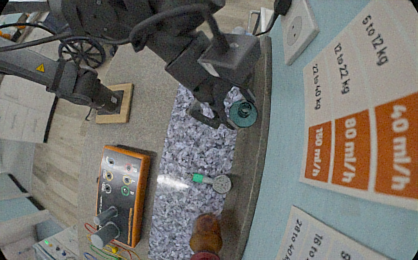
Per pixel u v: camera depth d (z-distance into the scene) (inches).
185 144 13.82
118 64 15.67
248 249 8.07
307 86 5.60
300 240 3.81
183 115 14.31
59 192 45.24
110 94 12.33
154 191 13.10
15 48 2.24
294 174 5.80
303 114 5.93
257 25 27.88
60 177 46.60
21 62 3.86
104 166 11.70
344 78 3.29
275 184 7.43
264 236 6.70
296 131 6.37
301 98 6.24
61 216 43.01
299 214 4.46
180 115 14.31
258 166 9.70
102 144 13.89
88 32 3.87
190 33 5.48
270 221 6.68
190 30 4.86
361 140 2.55
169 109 14.52
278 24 9.90
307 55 5.73
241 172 13.44
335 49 3.61
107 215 9.50
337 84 3.64
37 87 37.88
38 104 40.37
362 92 2.58
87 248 11.44
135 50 5.39
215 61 4.23
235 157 13.69
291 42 6.71
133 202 11.17
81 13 2.80
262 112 10.47
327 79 4.19
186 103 14.52
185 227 12.40
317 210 3.70
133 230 10.71
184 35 5.28
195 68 5.96
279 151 7.89
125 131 14.14
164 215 12.60
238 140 13.96
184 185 13.15
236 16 60.72
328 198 3.39
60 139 49.84
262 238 6.83
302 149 5.60
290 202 5.48
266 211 7.54
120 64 15.66
